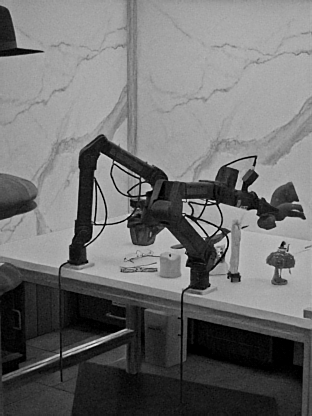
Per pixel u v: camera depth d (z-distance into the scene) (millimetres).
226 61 4037
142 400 4280
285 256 3297
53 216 4053
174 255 3412
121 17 4221
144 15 4231
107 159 4273
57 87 3970
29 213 3940
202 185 3125
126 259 3633
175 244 3872
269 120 3970
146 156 4355
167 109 4247
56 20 3914
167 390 4395
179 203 3008
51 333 5159
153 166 3477
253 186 4067
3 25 2377
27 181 2527
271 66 3923
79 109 4090
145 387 4427
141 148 4363
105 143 3422
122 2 4213
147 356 4746
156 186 3034
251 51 3963
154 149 4323
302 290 3259
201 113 4151
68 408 4199
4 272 2213
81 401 4261
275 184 4006
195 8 4078
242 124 4046
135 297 3355
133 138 4348
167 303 3268
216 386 4460
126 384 4459
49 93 3938
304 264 3591
